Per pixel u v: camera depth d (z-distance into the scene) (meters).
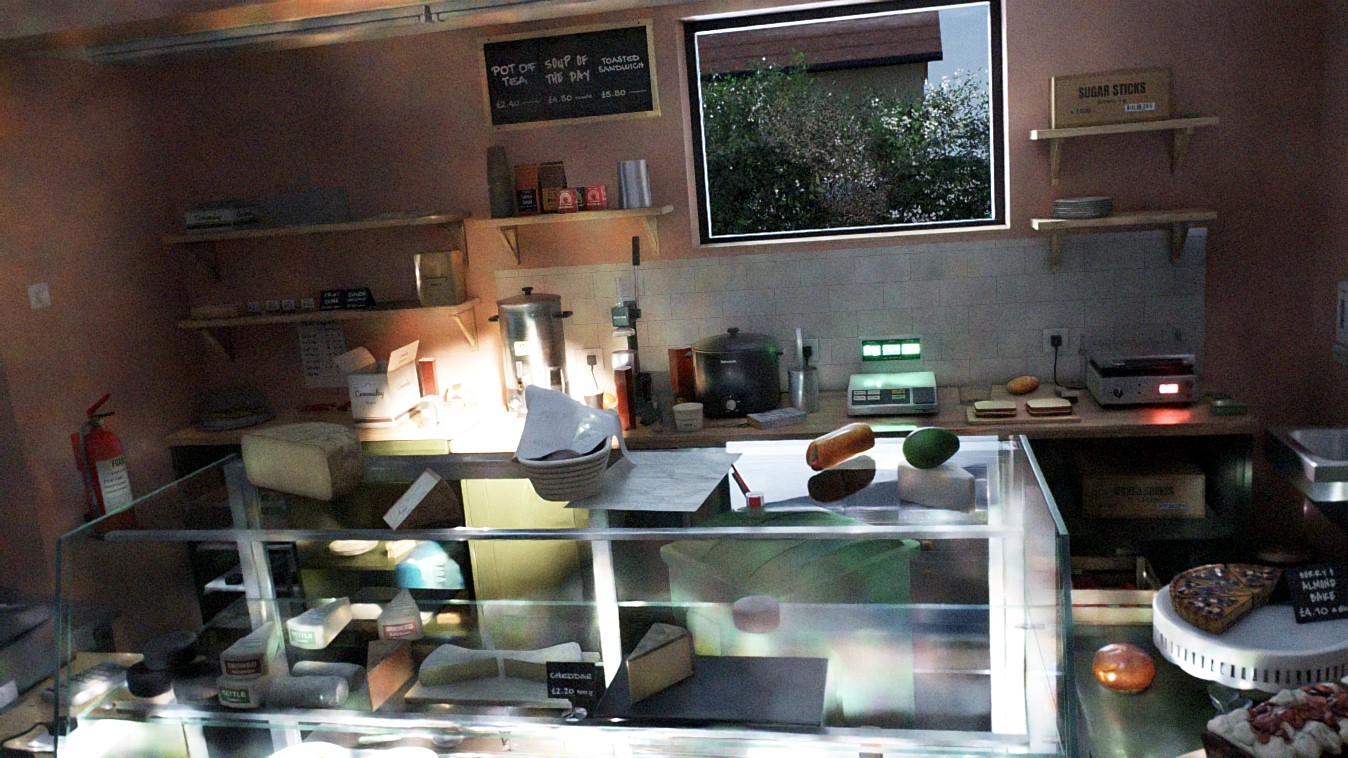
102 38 3.448
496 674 1.661
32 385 3.659
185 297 4.470
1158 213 3.493
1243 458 3.245
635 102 3.905
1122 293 3.713
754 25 3.927
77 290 3.878
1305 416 3.687
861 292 3.896
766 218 8.379
